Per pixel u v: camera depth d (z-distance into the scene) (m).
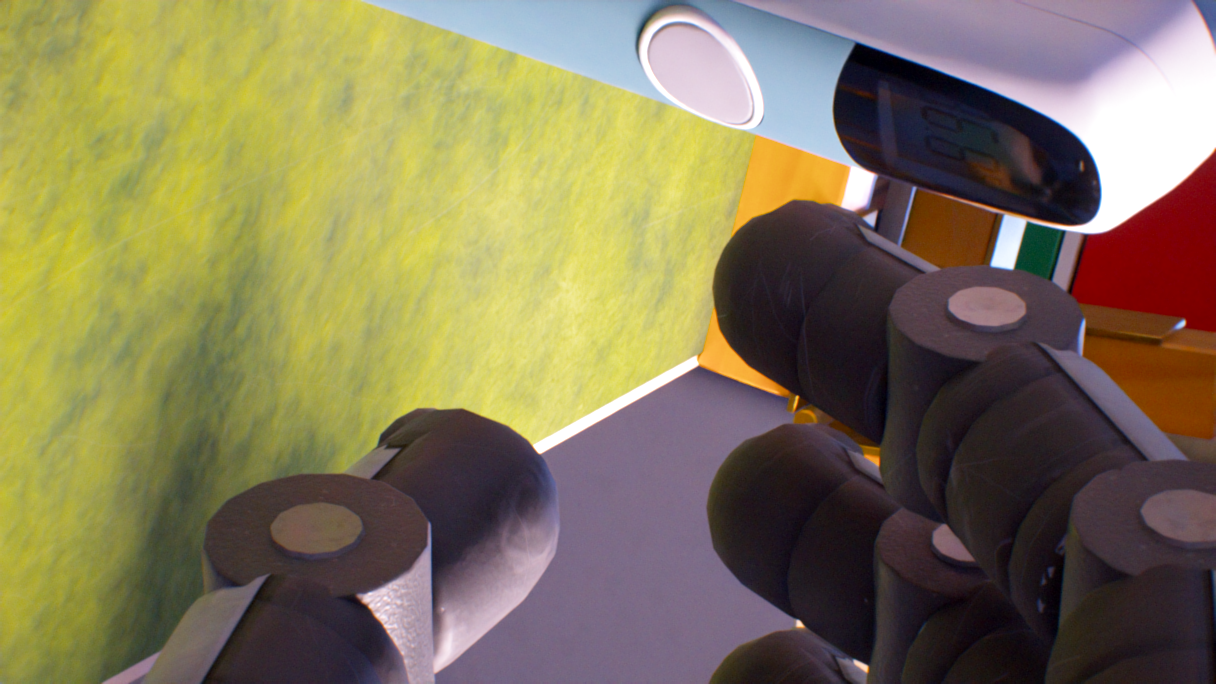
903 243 0.867
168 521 0.529
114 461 0.506
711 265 0.732
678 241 0.707
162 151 0.487
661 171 0.683
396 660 0.276
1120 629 0.234
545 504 0.298
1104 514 0.246
